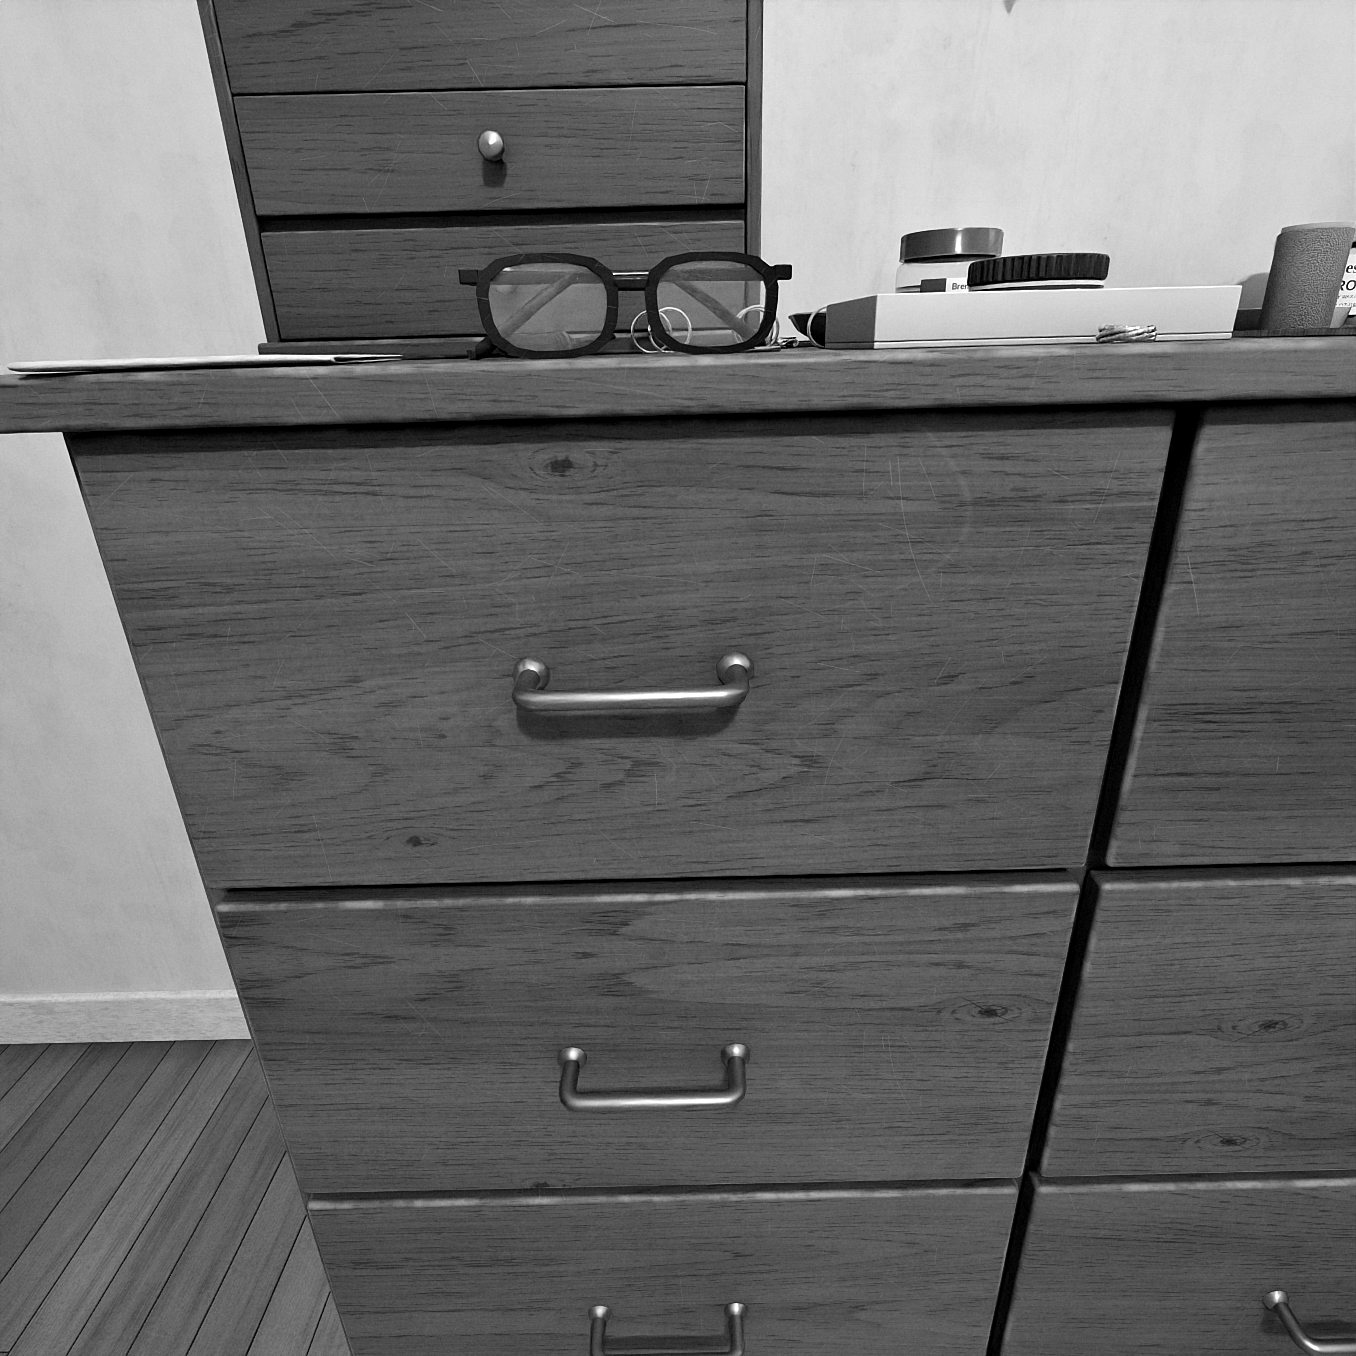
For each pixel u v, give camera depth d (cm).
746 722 38.2
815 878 43.2
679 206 45.8
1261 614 36.2
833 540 34.8
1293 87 68.3
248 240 45.7
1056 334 35.7
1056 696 37.7
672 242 46.2
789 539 34.8
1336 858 41.4
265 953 43.4
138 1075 103.3
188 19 66.1
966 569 35.3
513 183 44.9
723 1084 47.3
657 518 34.4
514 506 34.2
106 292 73.9
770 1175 50.4
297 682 37.3
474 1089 47.4
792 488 33.9
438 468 33.5
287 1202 87.3
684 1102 43.2
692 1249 53.2
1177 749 38.9
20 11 65.9
